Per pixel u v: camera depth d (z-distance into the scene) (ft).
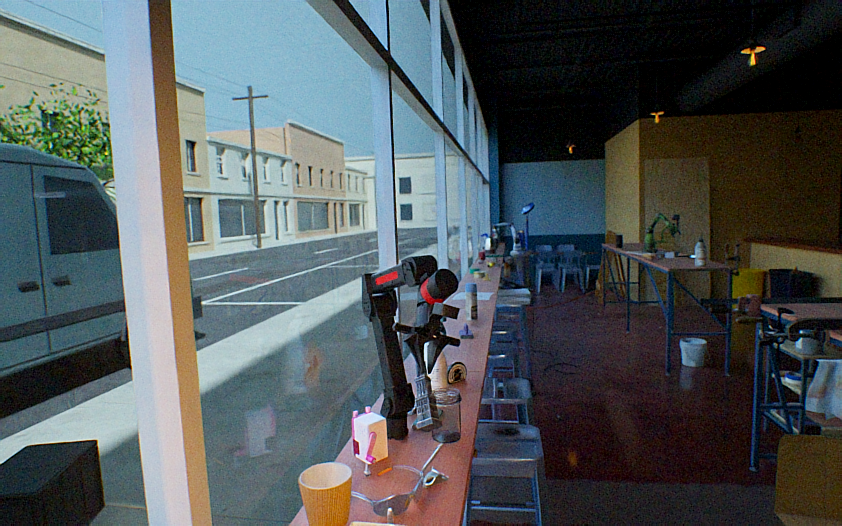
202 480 2.474
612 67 29.906
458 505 3.361
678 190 26.798
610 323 23.514
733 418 12.564
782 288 20.926
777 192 26.175
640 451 11.098
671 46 26.179
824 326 7.460
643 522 8.564
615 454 11.017
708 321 23.112
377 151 6.704
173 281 2.299
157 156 2.212
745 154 26.238
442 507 3.345
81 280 16.049
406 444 4.295
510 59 27.824
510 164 37.999
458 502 3.397
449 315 3.471
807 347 10.162
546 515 6.050
